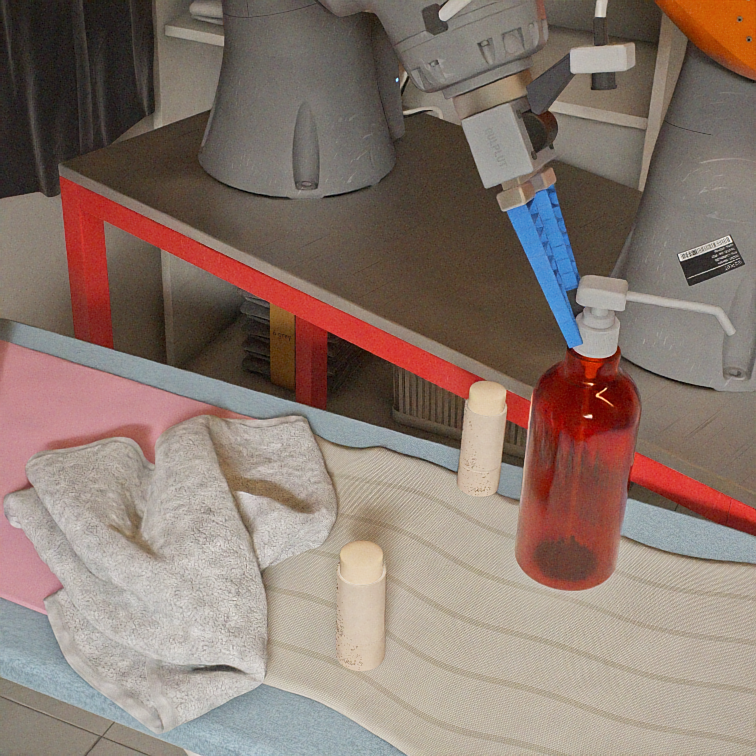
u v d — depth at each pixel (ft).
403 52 3.104
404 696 3.211
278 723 3.137
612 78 3.076
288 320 8.538
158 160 5.797
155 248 8.632
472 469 3.788
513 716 3.170
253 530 3.468
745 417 4.356
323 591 3.494
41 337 4.458
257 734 3.108
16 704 7.099
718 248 4.351
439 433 8.449
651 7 7.732
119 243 8.250
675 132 4.425
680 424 4.315
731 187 4.273
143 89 7.494
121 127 7.440
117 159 5.794
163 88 7.994
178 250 5.434
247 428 4.012
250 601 3.262
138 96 7.431
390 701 3.196
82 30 6.851
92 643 3.289
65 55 6.830
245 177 5.550
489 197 5.597
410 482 3.879
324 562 3.588
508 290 4.977
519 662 3.312
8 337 4.453
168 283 8.626
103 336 6.138
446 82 3.074
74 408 4.112
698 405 4.404
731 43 3.916
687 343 4.467
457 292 4.955
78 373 4.267
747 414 4.371
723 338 4.432
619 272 4.755
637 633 3.397
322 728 3.128
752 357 4.470
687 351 4.472
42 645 3.319
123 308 8.470
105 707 3.220
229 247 5.207
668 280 4.466
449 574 3.565
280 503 3.507
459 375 4.666
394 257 5.157
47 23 6.646
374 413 8.644
